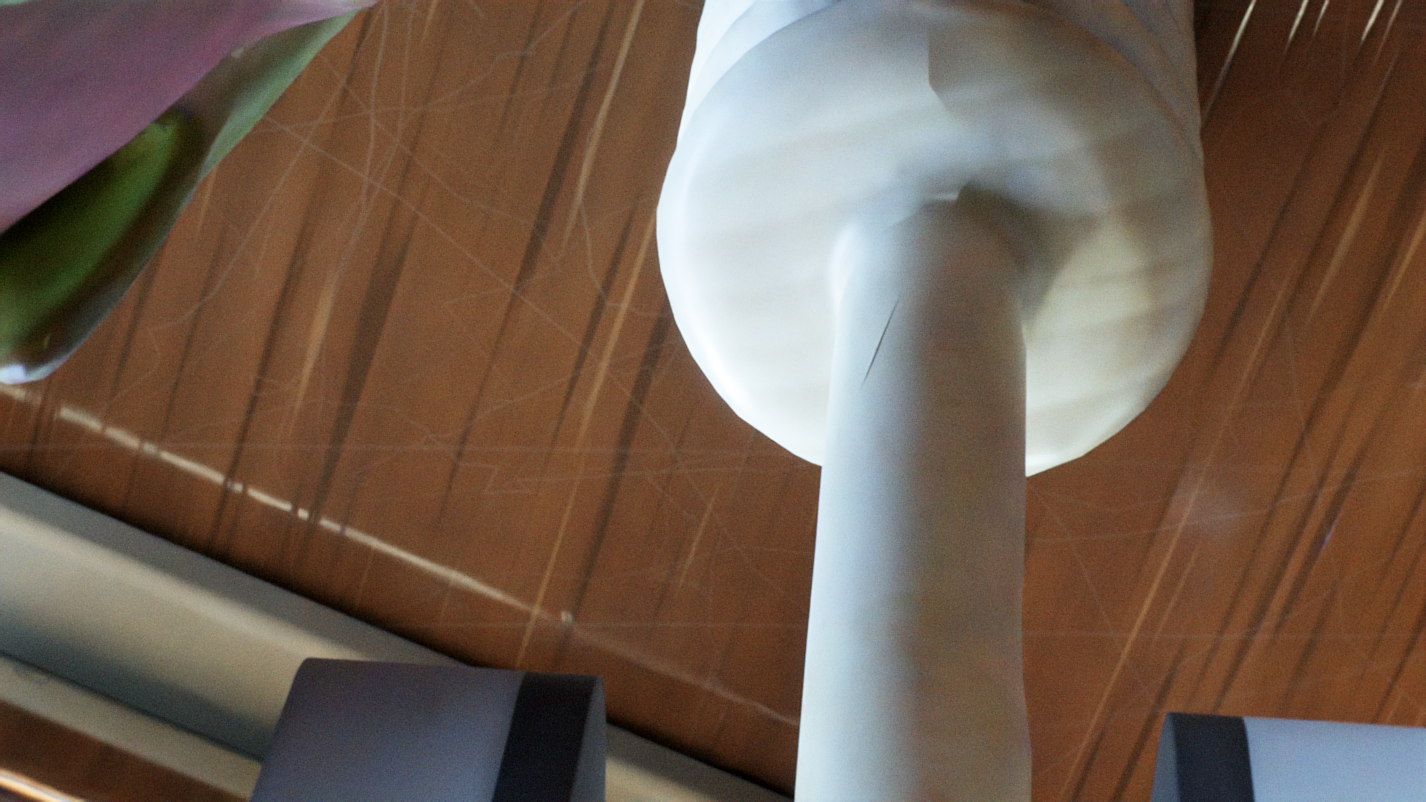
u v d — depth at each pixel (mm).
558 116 170
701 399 176
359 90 170
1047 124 140
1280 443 175
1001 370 131
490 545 181
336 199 173
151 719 178
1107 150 141
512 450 178
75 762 173
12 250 100
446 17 168
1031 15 140
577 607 182
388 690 87
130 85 81
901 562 118
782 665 183
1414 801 84
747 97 141
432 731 85
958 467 123
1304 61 166
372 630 182
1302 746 86
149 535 181
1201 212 143
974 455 125
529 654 183
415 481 179
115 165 101
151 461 180
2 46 73
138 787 173
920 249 138
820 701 114
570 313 175
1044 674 182
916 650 113
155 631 180
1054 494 177
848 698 112
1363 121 167
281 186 173
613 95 169
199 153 97
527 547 181
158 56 81
